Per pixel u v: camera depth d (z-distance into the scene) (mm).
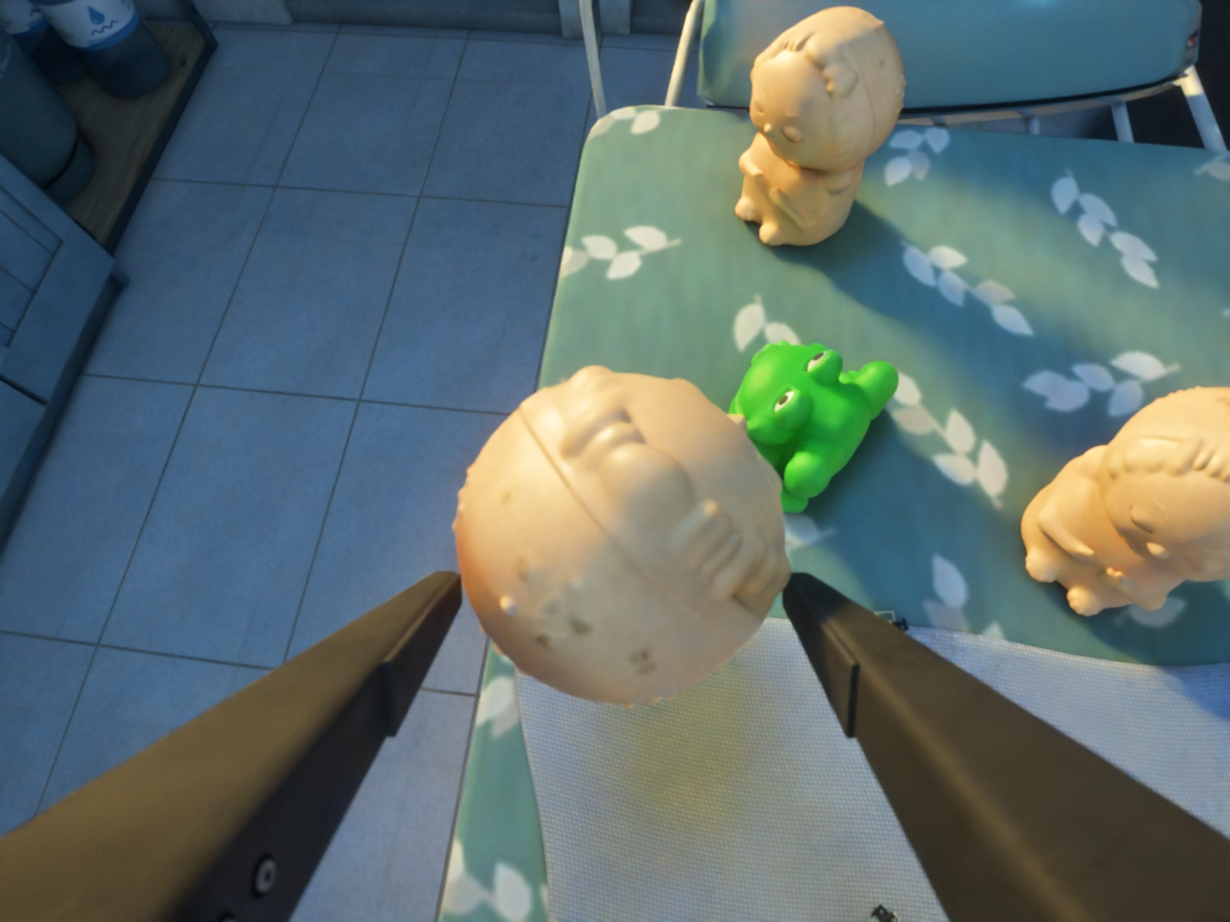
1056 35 342
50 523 1243
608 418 106
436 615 114
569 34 1665
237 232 1481
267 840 61
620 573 101
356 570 1197
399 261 1442
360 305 1402
